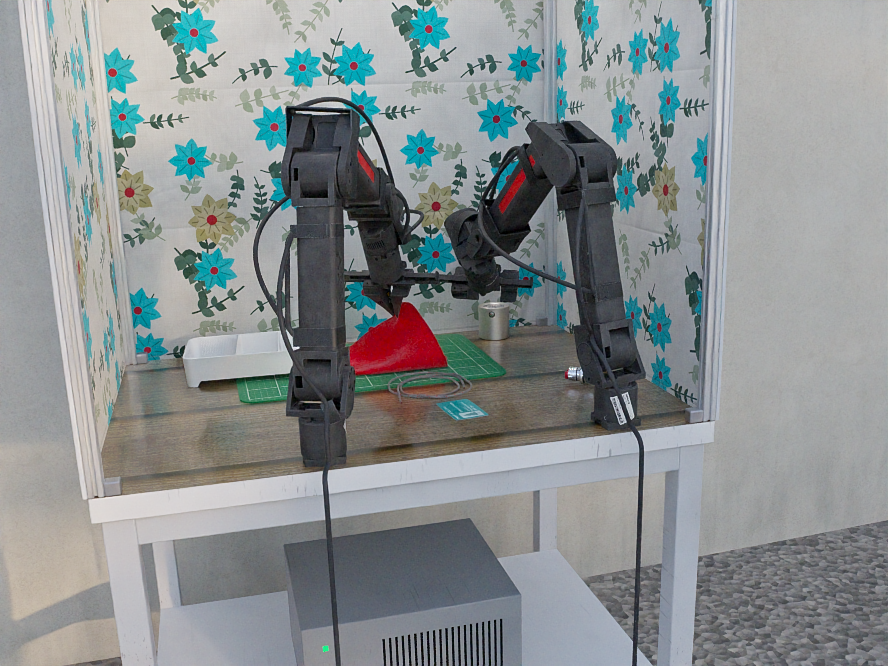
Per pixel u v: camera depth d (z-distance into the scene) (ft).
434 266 5.866
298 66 5.359
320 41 5.358
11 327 5.815
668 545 4.449
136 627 3.767
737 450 7.618
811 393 7.696
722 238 4.013
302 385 3.913
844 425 7.878
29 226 5.705
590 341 4.115
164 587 5.732
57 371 5.959
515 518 7.176
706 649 6.437
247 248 5.533
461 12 5.530
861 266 7.535
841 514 8.109
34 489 6.094
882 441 8.044
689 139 4.222
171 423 4.408
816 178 7.214
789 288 7.385
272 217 5.528
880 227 7.498
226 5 5.176
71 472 6.137
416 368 5.112
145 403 4.721
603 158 4.115
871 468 8.081
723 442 7.559
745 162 7.003
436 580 4.848
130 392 4.914
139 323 5.470
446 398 4.669
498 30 5.614
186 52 5.180
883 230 7.513
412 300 5.882
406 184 5.694
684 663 4.568
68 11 4.208
